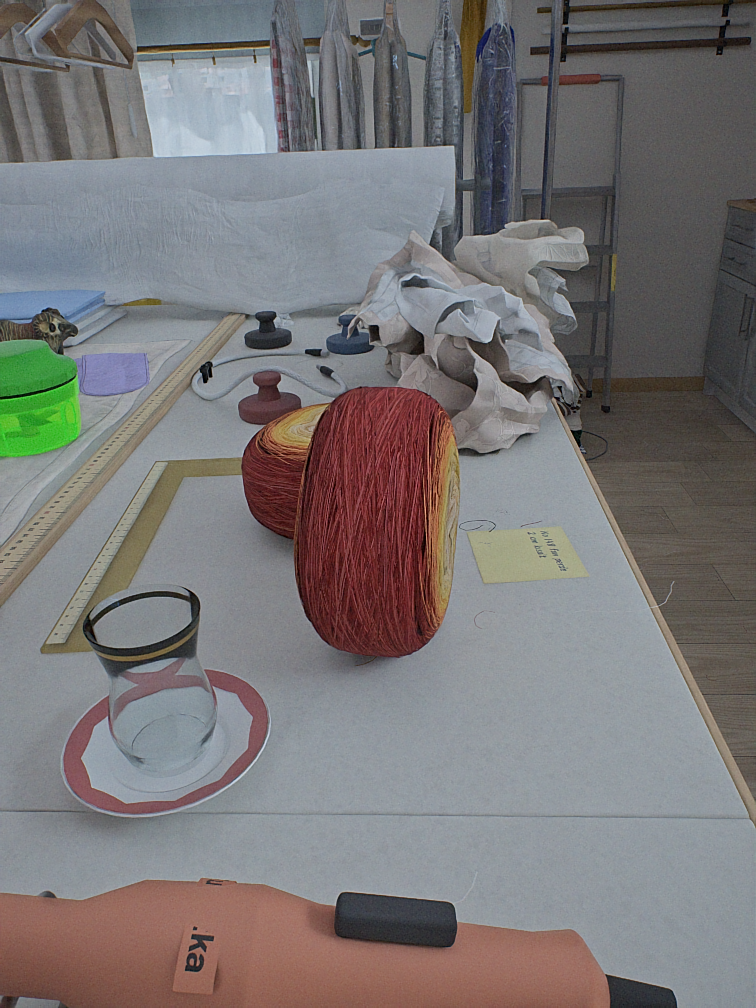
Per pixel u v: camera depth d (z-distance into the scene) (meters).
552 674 0.440
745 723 1.635
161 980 0.229
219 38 3.032
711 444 3.023
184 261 1.253
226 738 0.395
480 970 0.242
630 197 3.256
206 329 1.250
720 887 0.315
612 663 0.447
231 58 3.052
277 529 0.570
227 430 0.821
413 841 0.341
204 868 0.332
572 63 3.040
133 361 1.059
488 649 0.463
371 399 0.410
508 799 0.360
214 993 0.229
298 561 0.396
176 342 1.172
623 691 0.425
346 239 1.221
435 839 0.341
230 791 0.370
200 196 1.204
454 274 0.924
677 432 3.151
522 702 0.419
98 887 0.325
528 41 3.013
